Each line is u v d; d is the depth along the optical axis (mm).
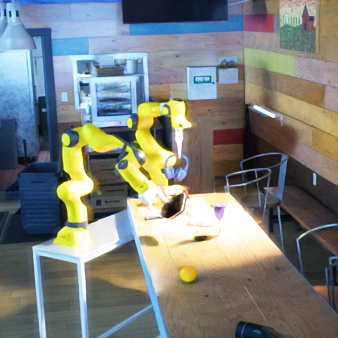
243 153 9340
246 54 9095
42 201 7220
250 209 8031
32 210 7250
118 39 8961
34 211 7248
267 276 3179
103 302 5543
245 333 2496
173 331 2658
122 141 3748
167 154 4727
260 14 8278
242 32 9165
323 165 6443
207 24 9077
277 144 7924
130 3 8317
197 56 9150
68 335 4984
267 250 3529
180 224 4026
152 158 4656
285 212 7780
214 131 9401
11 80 10733
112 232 4278
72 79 8988
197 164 7195
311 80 6619
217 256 3468
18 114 10859
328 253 6462
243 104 9377
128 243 6977
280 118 7732
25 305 5541
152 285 3123
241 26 9145
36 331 5068
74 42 8892
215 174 9532
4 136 10582
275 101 7890
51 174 7147
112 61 7843
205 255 3489
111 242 4087
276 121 7899
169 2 8127
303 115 6927
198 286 3092
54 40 8853
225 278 3174
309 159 6832
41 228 7288
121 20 8915
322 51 6267
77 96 9037
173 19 8155
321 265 6176
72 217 4032
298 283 3084
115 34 8942
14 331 5081
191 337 2603
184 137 7114
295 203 6570
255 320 2728
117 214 4668
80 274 3878
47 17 8780
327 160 6328
